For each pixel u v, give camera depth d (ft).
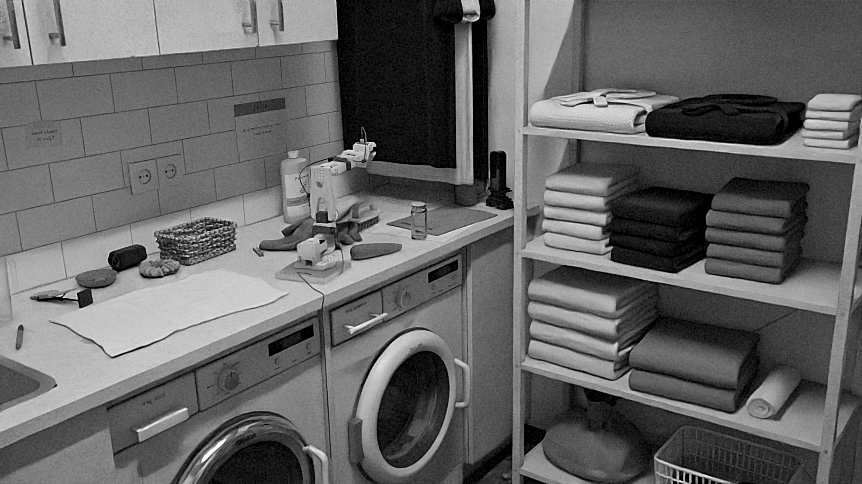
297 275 7.055
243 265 7.513
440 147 8.633
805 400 7.707
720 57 7.860
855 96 6.614
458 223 8.610
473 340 8.808
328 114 9.506
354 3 8.857
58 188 7.084
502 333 9.275
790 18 7.437
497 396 9.407
